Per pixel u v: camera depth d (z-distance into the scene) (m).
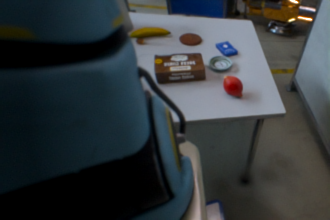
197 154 0.331
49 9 0.111
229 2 2.569
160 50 0.887
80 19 0.118
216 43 0.997
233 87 0.719
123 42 0.158
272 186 1.300
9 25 0.109
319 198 1.299
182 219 0.268
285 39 2.642
